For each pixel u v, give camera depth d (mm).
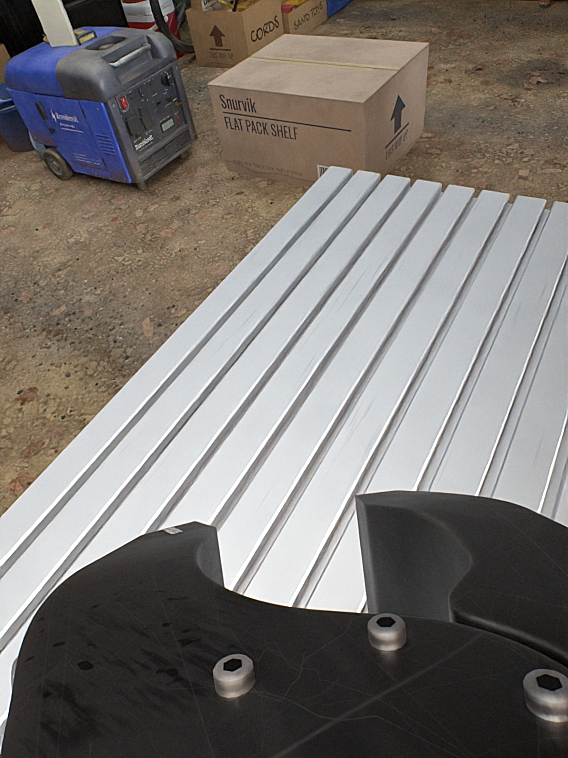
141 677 52
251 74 2057
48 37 2042
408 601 101
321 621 58
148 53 2099
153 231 2065
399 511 99
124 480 410
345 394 440
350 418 423
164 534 115
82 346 1671
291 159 2086
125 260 1955
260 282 553
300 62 2076
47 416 1487
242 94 1993
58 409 1499
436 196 634
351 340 480
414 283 522
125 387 476
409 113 2112
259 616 61
